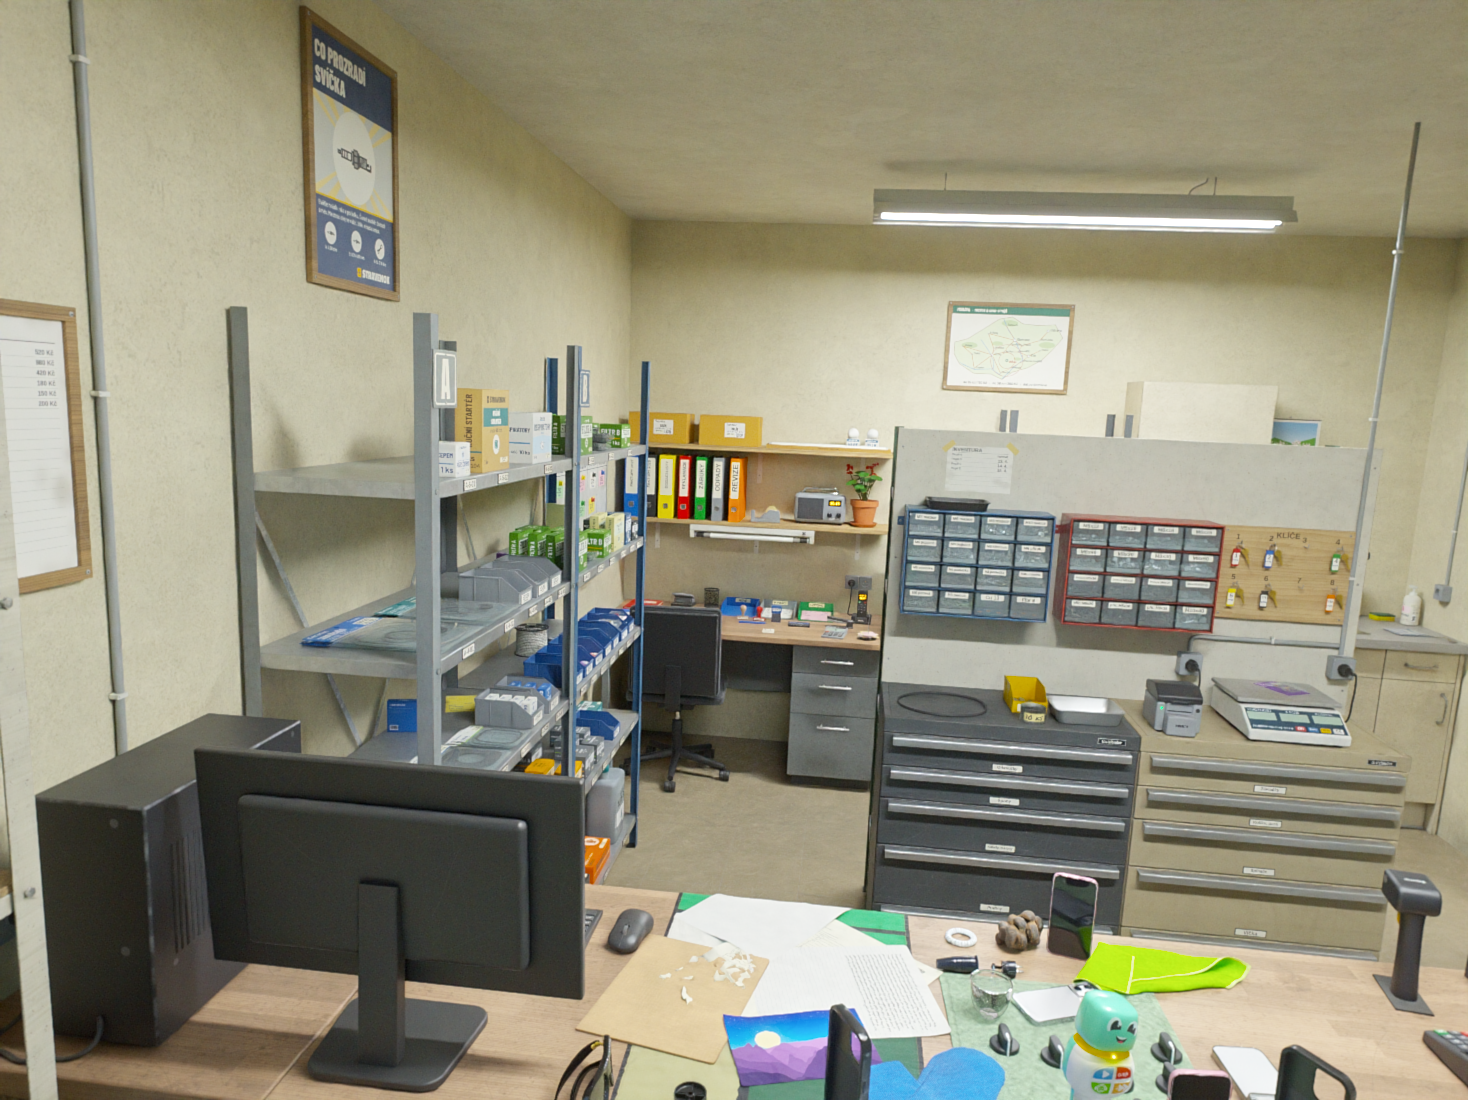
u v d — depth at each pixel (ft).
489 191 10.364
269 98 6.507
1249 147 10.778
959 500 10.611
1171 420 15.286
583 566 10.126
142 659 5.643
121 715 5.437
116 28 5.166
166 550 5.787
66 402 4.950
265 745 5.125
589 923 5.593
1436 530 15.466
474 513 10.492
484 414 7.155
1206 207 12.113
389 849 4.253
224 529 6.312
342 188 7.416
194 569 6.045
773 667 17.436
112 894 4.338
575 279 13.638
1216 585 9.999
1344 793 9.355
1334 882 9.497
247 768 4.339
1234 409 15.153
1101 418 16.356
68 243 4.941
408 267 8.633
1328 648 10.434
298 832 4.289
